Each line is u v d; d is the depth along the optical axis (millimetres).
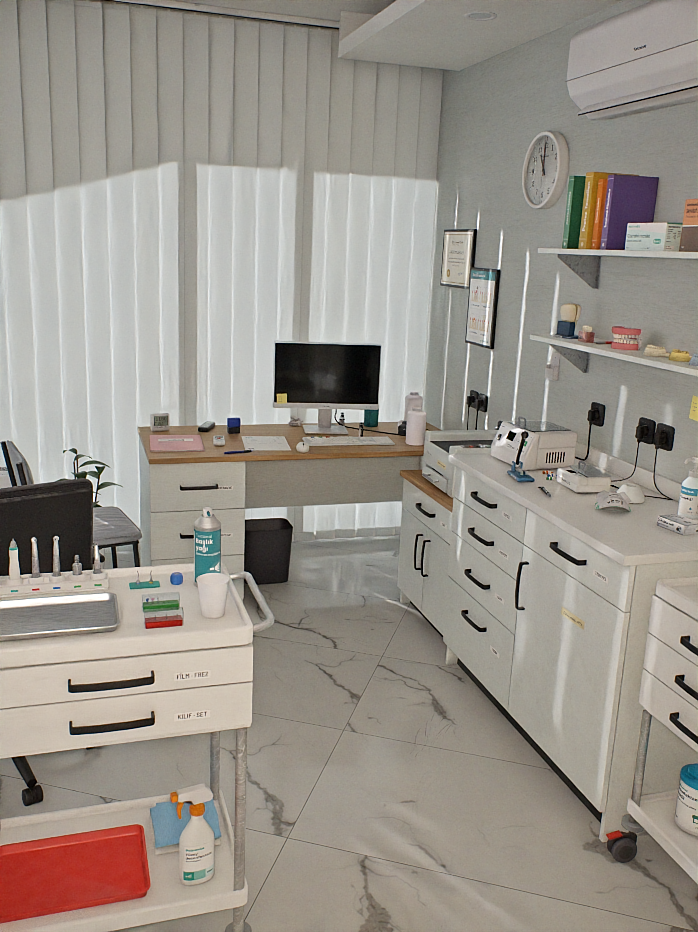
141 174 4238
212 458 3804
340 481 4681
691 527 2512
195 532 2030
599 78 2901
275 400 4355
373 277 4702
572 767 2651
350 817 2607
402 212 4659
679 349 2848
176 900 1957
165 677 1784
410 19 3440
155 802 2280
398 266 4725
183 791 1959
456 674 3510
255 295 4545
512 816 2645
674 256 2523
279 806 2644
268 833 2522
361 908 2254
